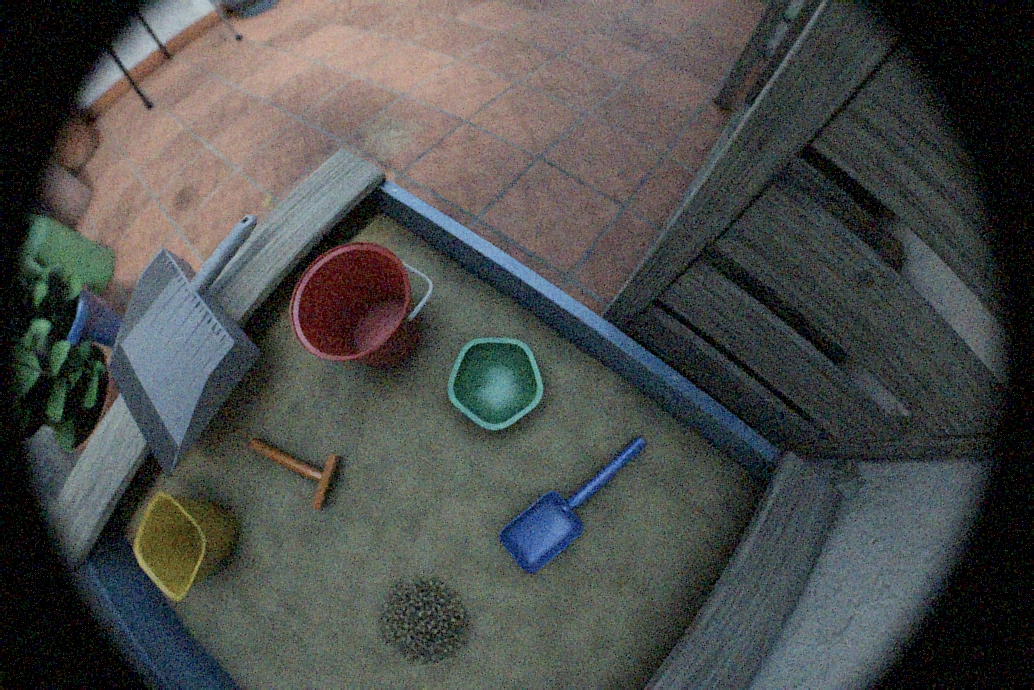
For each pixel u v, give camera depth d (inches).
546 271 24.97
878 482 11.01
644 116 30.88
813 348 10.83
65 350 12.34
